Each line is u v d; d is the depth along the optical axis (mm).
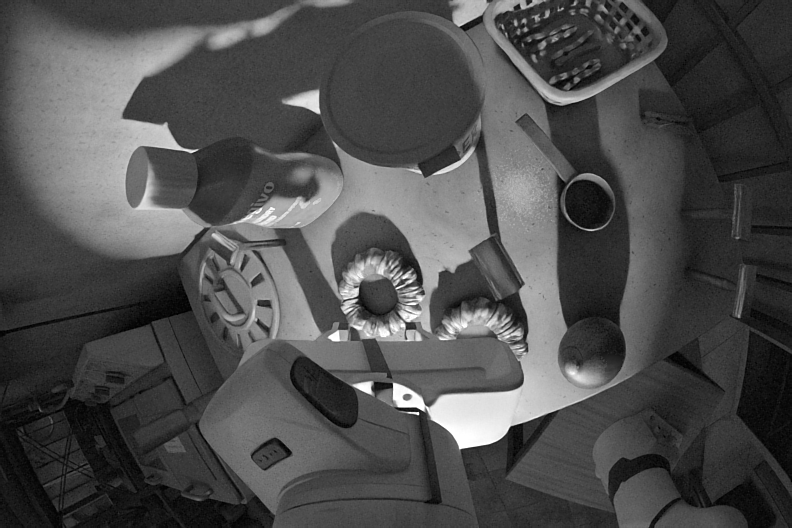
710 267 201
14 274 225
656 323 238
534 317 297
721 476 571
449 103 190
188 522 1632
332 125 226
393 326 340
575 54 225
